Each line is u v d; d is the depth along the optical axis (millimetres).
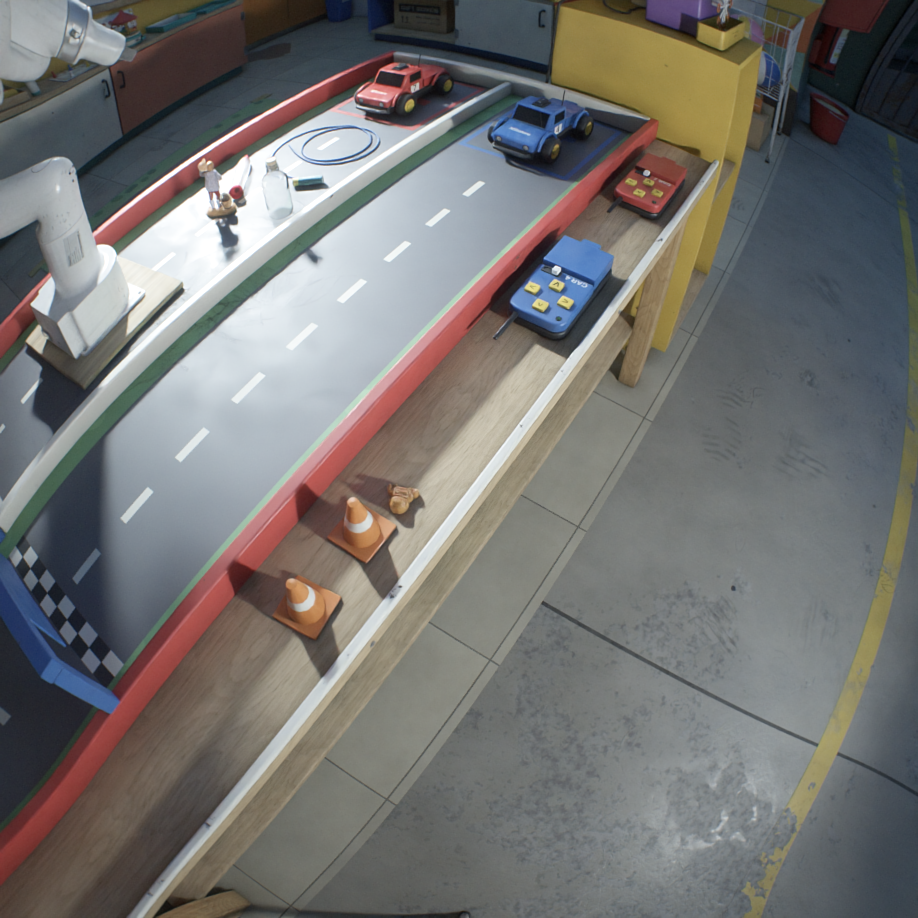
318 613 549
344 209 894
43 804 380
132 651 525
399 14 2730
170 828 423
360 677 949
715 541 1278
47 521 598
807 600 1191
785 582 1218
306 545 598
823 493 1341
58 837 399
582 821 960
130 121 2259
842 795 910
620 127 1063
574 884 878
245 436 666
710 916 800
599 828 949
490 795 995
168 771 459
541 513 1317
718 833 913
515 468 1168
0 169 1739
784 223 1958
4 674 484
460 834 950
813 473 1372
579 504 1329
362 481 638
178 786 452
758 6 1934
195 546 592
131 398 696
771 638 1149
